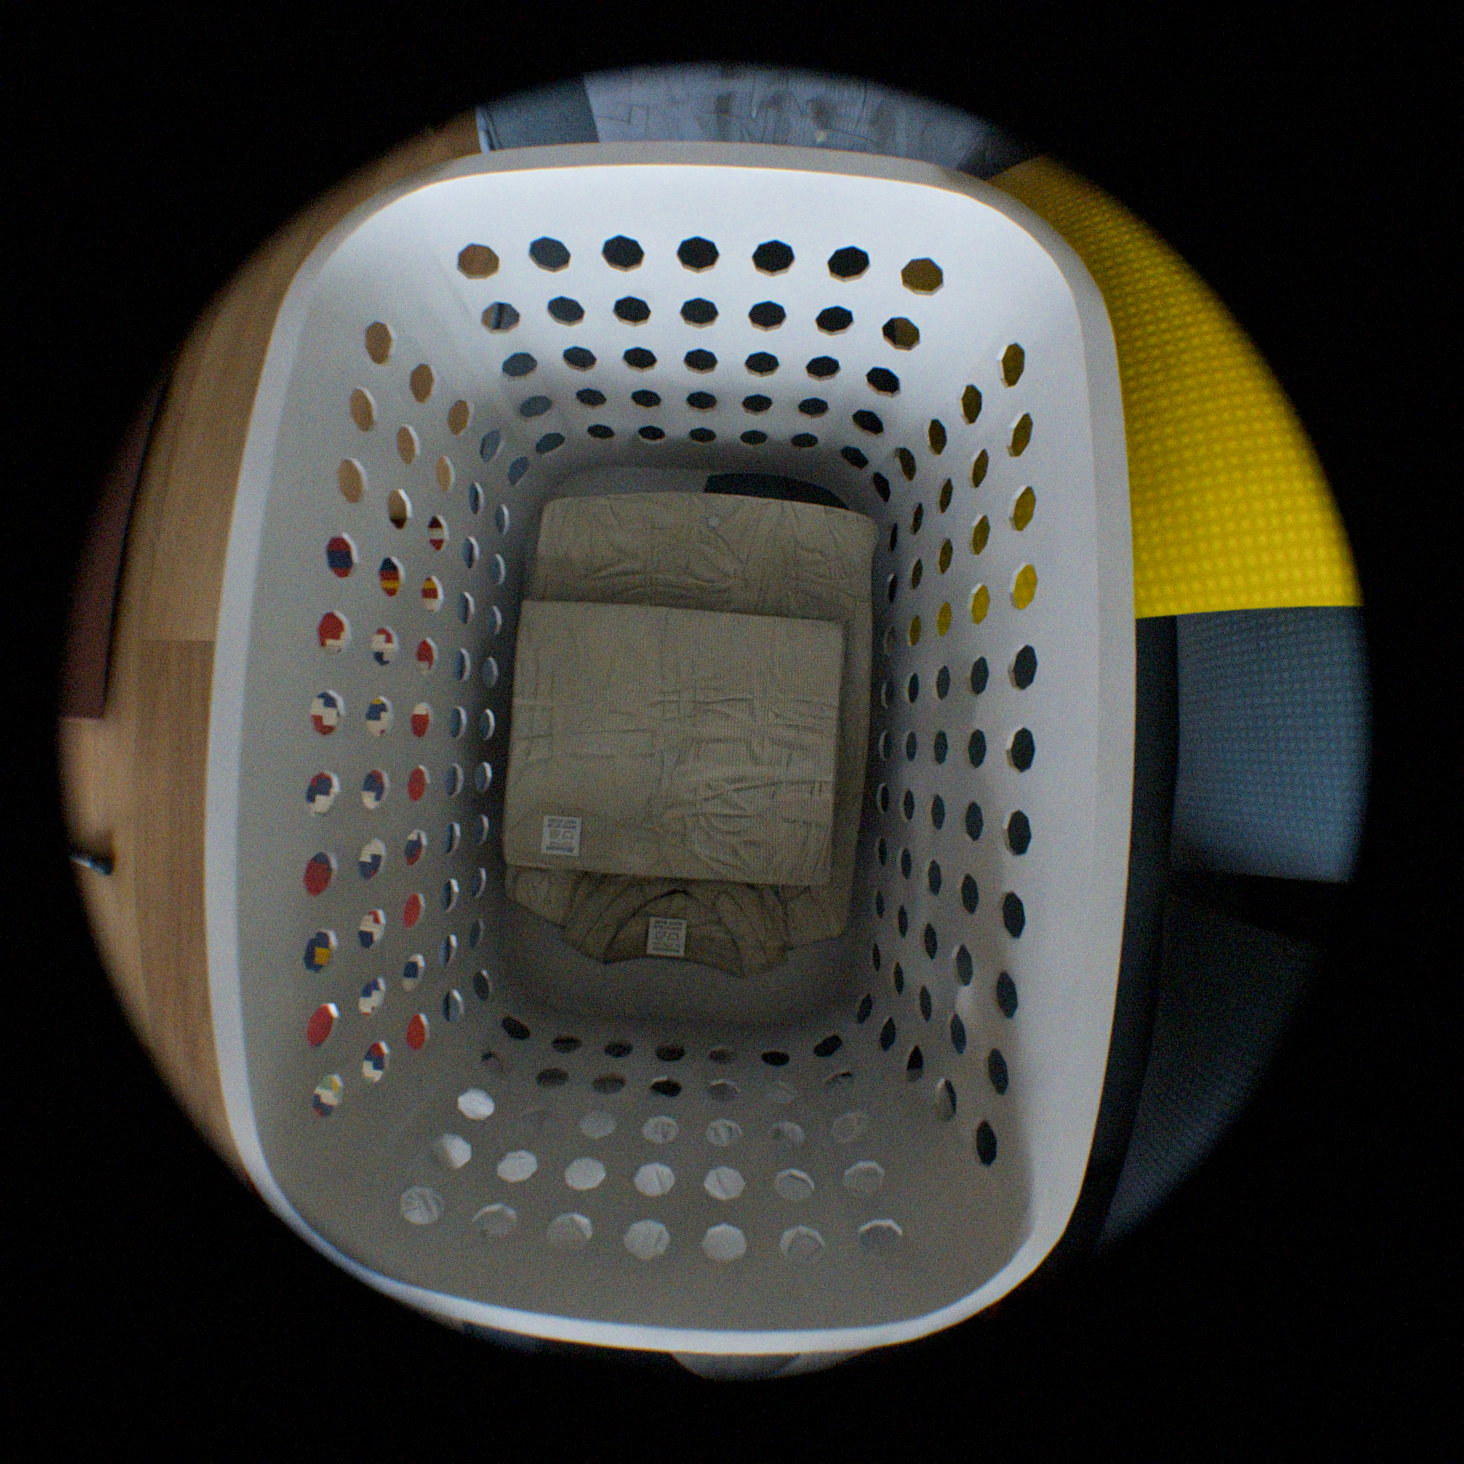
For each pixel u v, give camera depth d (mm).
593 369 368
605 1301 223
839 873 410
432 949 367
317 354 239
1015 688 276
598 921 414
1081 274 227
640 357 495
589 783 387
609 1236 261
